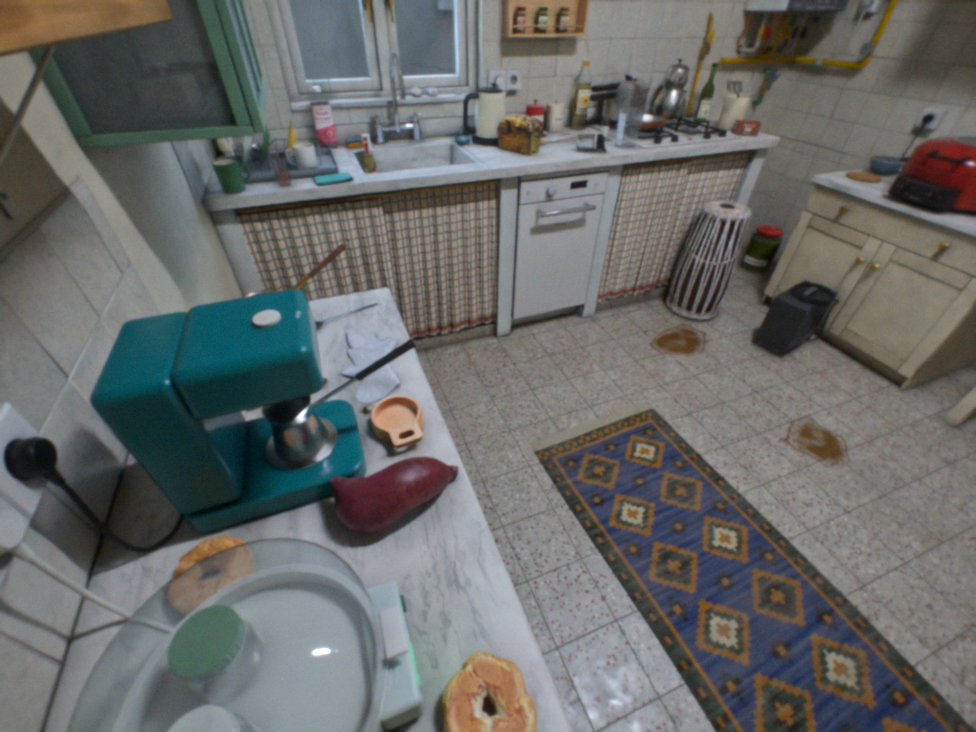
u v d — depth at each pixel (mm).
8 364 480
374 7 1848
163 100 764
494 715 411
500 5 1953
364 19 1879
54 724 419
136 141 777
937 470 1723
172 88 759
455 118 2151
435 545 560
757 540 1486
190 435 472
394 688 402
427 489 563
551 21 2061
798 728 1101
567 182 1950
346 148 1986
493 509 1574
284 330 488
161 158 1163
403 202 1782
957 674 1196
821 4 2200
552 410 1959
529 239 2063
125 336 486
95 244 721
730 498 1612
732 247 2260
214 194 1504
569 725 423
